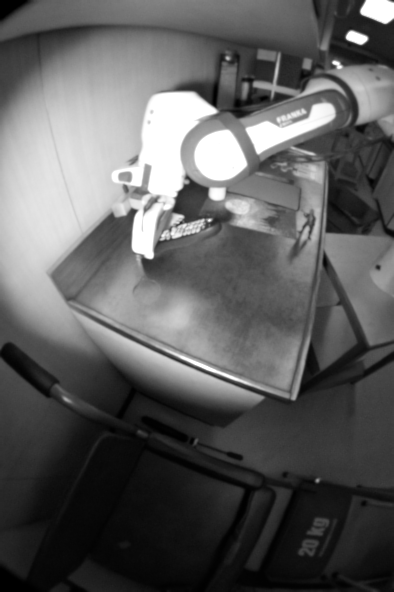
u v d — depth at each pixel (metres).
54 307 0.449
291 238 0.640
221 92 0.732
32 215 0.319
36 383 0.251
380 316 0.652
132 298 0.488
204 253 0.578
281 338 0.462
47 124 0.261
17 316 0.352
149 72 0.393
